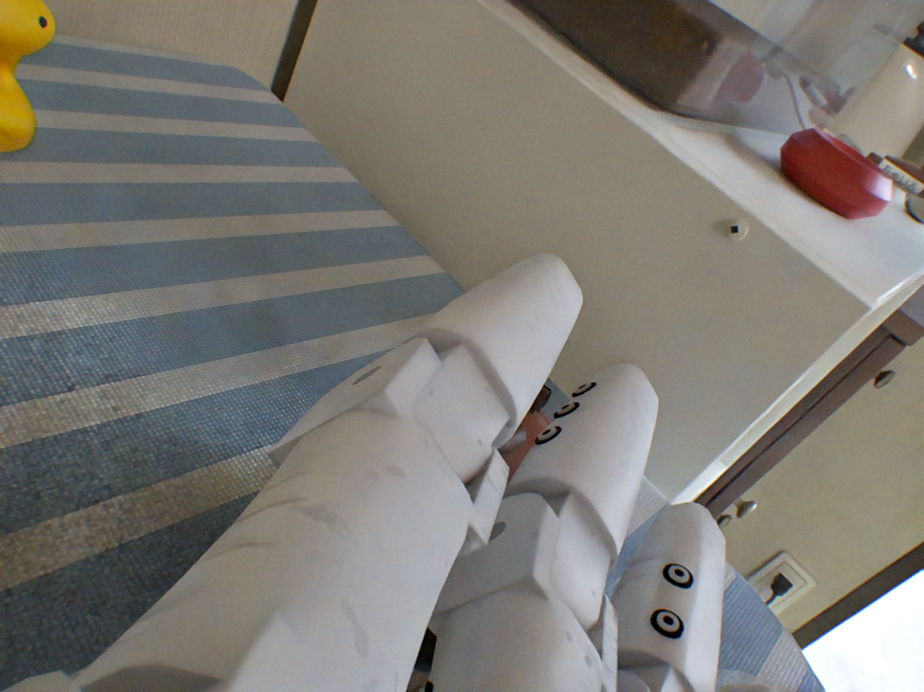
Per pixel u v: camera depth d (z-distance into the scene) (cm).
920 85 76.7
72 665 11.9
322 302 22.5
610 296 27.9
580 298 8.8
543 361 7.3
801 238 24.5
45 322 16.9
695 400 26.4
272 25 36.9
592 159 27.3
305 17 37.9
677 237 25.7
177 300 19.5
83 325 17.3
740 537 118.8
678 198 25.4
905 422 100.0
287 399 18.7
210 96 29.3
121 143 23.8
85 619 12.5
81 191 21.0
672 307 26.3
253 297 21.1
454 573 6.4
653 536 9.1
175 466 15.6
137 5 31.7
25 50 19.3
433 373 5.7
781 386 24.3
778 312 23.9
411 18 31.7
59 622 12.3
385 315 23.6
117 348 17.3
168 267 20.3
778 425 67.2
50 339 16.6
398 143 33.5
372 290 24.3
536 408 12.5
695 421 26.5
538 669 5.0
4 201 19.2
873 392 101.9
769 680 19.3
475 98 30.2
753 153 32.9
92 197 21.0
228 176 25.4
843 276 23.3
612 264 27.6
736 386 25.3
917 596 183.4
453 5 30.1
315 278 23.3
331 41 35.2
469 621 5.6
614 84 29.4
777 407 64.5
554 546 6.3
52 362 16.1
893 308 57.2
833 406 63.9
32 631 12.0
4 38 18.6
